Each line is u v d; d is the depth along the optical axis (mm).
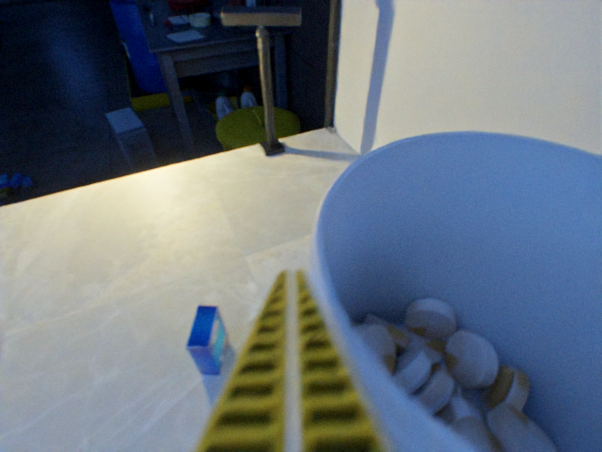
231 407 97
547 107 453
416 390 415
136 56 2907
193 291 630
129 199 819
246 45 1720
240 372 110
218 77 2866
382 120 795
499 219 385
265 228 743
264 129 1652
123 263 680
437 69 602
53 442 461
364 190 329
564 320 377
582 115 419
